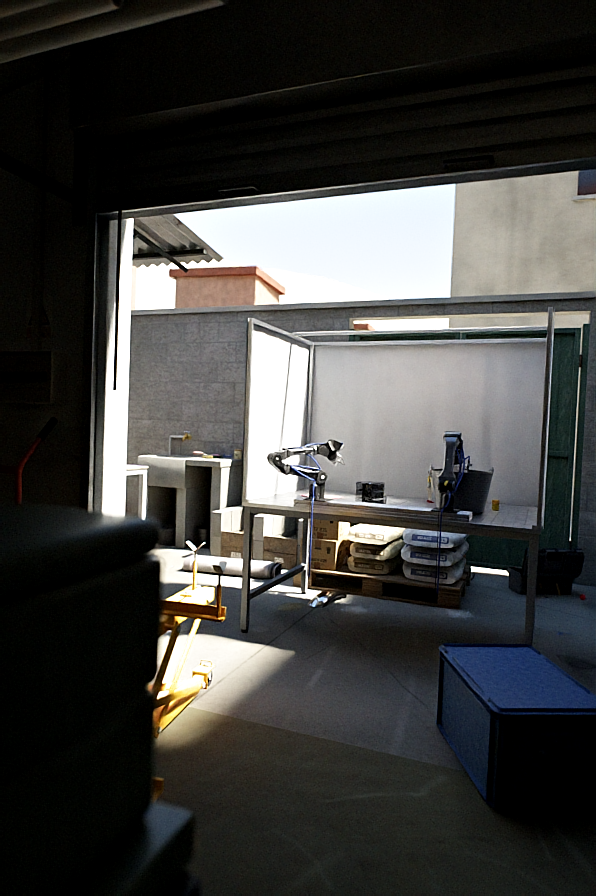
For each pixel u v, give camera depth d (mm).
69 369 2625
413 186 2047
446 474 3069
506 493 3823
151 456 5810
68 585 563
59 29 1500
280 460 3188
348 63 1941
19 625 502
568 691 2070
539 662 2326
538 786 1918
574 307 4888
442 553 4190
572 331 4899
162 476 5756
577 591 4699
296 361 4071
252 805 1891
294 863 1646
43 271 2663
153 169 2361
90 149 2454
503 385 3817
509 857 1703
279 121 2166
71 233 2606
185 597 2499
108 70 2279
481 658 2344
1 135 2738
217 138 2256
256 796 1938
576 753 1924
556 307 4936
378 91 2014
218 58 2110
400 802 1936
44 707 533
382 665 3062
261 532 5130
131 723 654
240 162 2221
